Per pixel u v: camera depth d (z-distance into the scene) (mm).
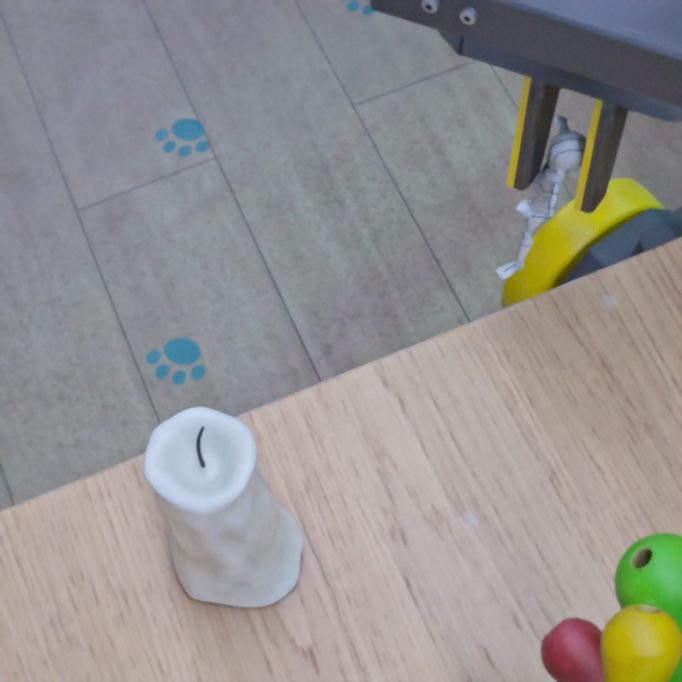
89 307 1696
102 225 1750
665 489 689
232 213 1747
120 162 1792
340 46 1860
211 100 1830
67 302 1701
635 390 714
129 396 1638
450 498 693
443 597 670
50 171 1793
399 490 697
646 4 488
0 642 671
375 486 698
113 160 1795
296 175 1767
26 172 1794
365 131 1793
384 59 1845
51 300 1704
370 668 656
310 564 682
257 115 1814
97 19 1907
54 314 1694
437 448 706
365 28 1872
